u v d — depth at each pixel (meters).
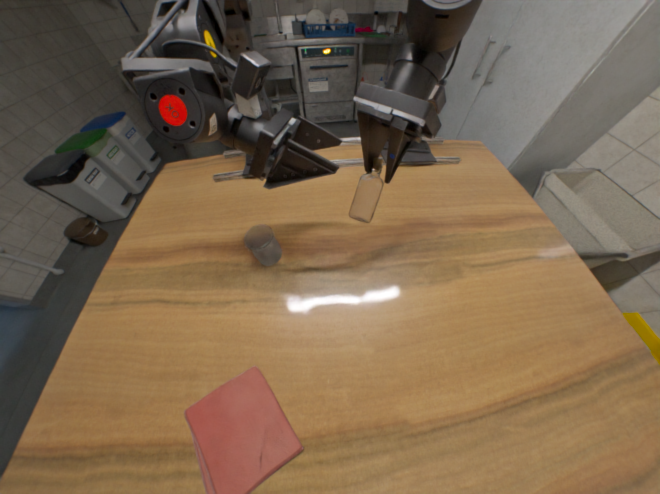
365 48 2.052
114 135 1.433
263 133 0.204
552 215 0.646
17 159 0.988
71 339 0.323
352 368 0.321
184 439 0.254
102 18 1.366
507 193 0.562
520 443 0.250
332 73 1.790
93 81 1.486
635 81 0.459
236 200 0.534
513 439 0.254
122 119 1.474
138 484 0.220
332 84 1.884
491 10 0.637
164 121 0.152
